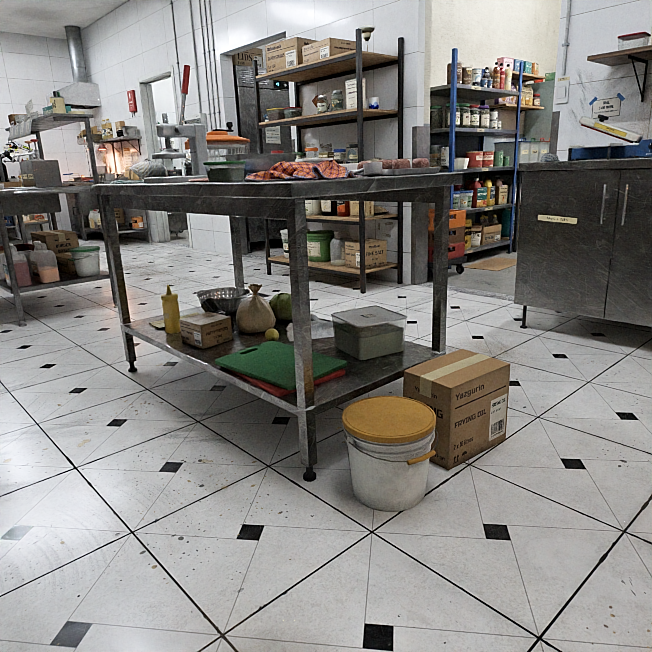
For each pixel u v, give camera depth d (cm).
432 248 421.8
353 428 139.9
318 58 385.5
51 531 141.5
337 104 381.8
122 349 288.2
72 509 150.5
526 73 532.7
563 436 179.7
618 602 111.8
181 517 145.1
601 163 243.1
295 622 110.0
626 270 247.0
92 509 150.2
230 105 557.7
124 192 205.1
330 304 366.3
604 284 255.7
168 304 226.6
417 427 139.3
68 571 126.8
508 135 575.4
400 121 386.5
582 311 266.4
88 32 759.6
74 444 187.3
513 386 221.1
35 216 797.8
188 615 112.8
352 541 133.2
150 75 651.1
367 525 138.9
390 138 401.6
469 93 473.6
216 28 533.0
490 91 466.5
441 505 145.9
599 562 123.1
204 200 170.6
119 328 328.4
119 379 245.7
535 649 101.8
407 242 411.4
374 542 132.5
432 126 463.6
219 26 528.6
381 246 406.5
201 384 236.1
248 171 221.3
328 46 374.5
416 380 165.2
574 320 308.2
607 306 256.9
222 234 610.0
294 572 123.7
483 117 474.2
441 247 182.8
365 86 367.7
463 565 123.8
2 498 157.1
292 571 124.0
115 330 324.4
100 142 753.9
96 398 225.6
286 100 606.4
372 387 170.6
